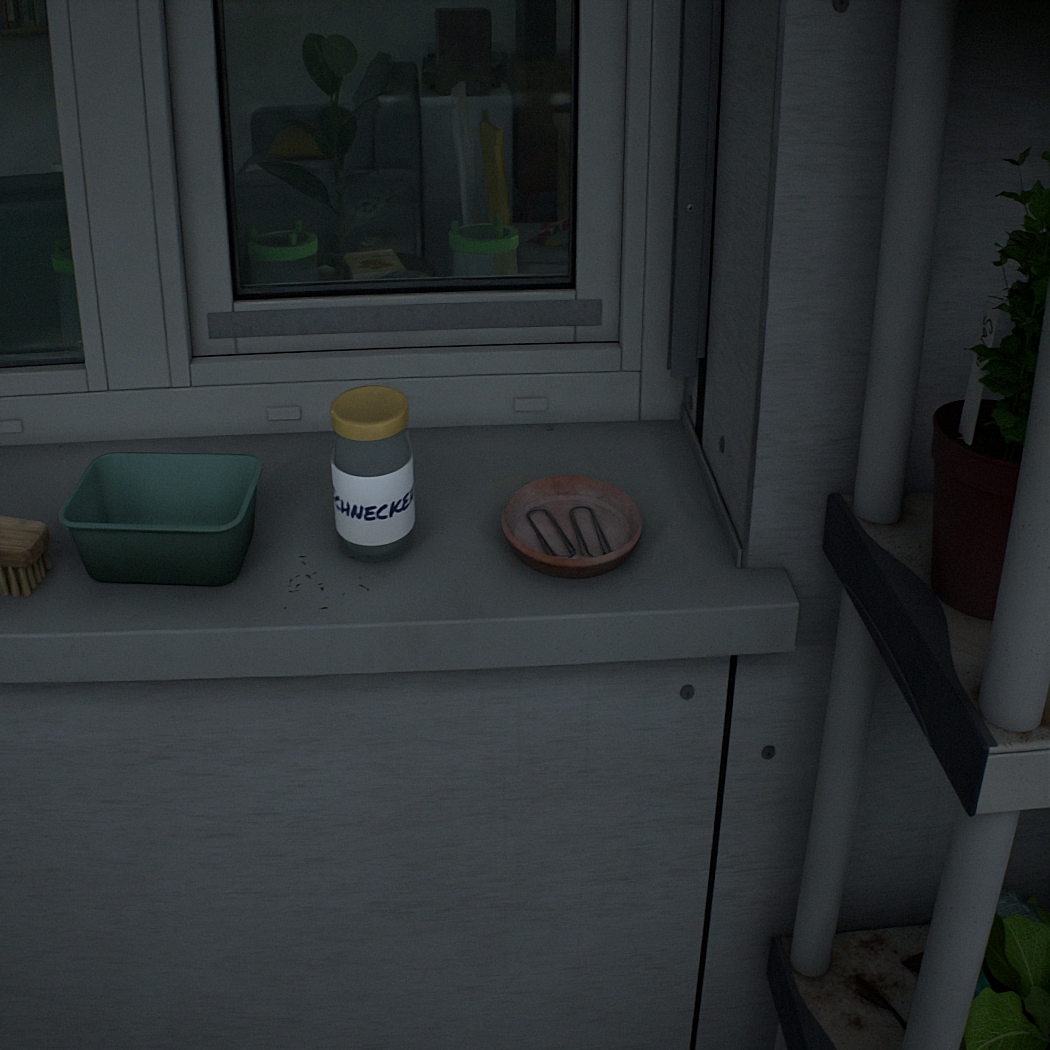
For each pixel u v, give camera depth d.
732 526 0.993
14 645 0.893
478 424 1.173
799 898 1.055
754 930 1.132
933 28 0.739
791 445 0.931
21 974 1.092
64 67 1.007
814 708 1.032
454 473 1.096
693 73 0.980
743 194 0.925
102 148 1.038
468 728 1.012
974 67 0.822
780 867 1.102
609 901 1.101
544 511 1.031
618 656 0.936
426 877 1.073
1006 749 0.640
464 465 1.108
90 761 0.999
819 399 0.917
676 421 1.182
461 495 1.064
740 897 1.113
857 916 1.137
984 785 0.649
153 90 1.023
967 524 0.736
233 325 1.138
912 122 0.767
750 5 0.874
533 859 1.074
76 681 0.910
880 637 0.808
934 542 0.778
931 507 0.905
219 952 1.094
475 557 0.983
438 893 1.082
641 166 1.085
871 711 0.956
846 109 0.829
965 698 0.678
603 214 1.124
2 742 0.986
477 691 0.998
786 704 1.028
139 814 1.024
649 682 1.007
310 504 1.051
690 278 1.051
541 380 1.159
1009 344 0.751
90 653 0.901
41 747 0.990
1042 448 0.591
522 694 1.002
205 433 1.154
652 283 1.129
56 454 1.126
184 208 1.091
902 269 0.806
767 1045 1.201
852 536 0.868
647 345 1.153
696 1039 1.188
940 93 0.757
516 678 0.996
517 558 0.982
